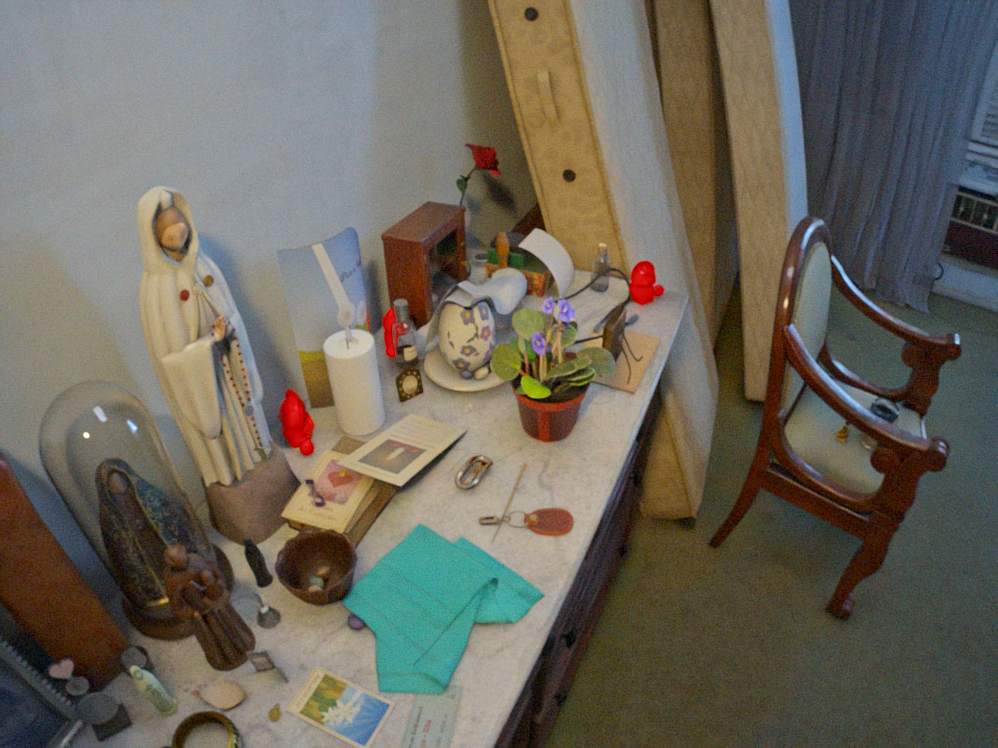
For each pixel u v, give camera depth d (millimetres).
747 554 1754
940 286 2959
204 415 701
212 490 790
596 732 1361
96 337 670
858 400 1656
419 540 822
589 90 1195
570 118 1227
